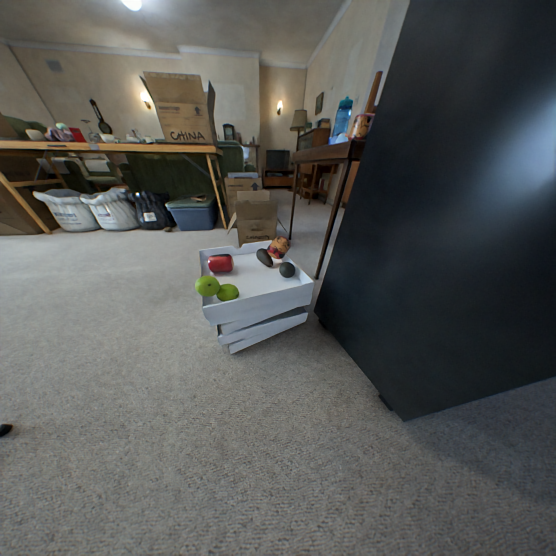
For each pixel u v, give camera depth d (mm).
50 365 554
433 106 226
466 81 196
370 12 1774
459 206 224
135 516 319
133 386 505
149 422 435
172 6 2207
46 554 287
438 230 251
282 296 501
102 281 950
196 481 355
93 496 338
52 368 546
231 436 414
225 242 1445
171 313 753
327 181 2974
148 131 3815
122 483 352
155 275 1007
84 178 1823
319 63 2953
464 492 347
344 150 572
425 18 214
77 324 696
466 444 407
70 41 2869
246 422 437
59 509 325
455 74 202
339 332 546
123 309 770
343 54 2272
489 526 314
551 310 178
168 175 1841
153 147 1225
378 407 468
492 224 202
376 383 442
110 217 1532
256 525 313
